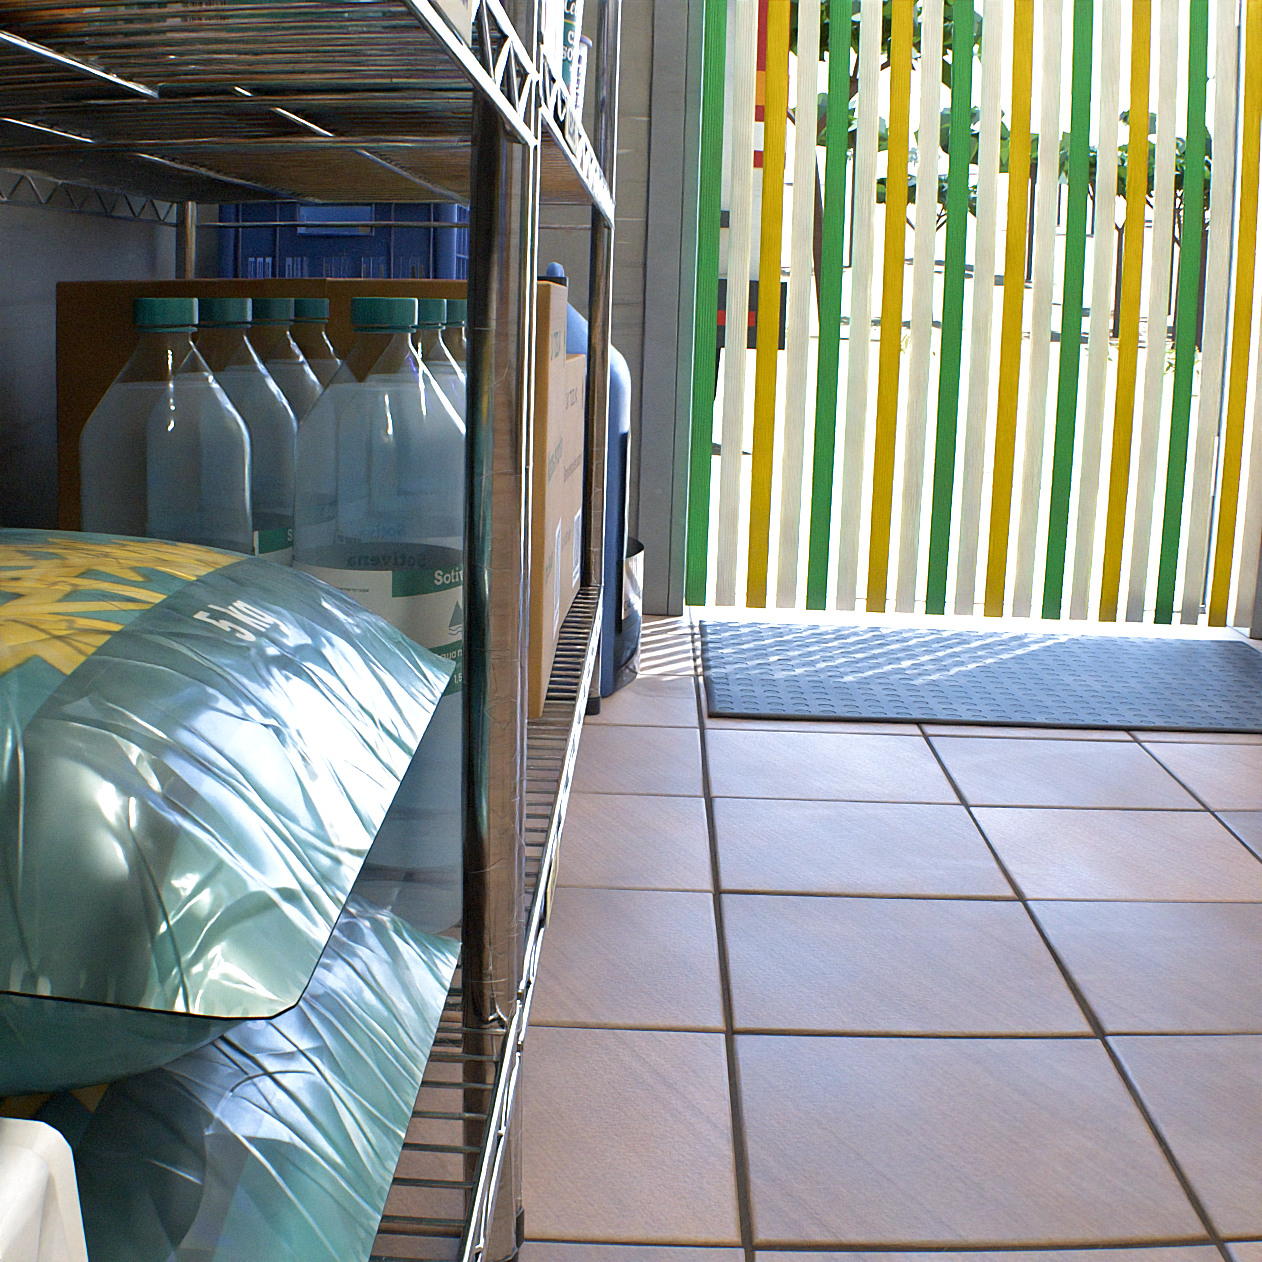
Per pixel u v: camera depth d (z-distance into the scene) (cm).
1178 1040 101.1
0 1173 23.0
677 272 227.5
